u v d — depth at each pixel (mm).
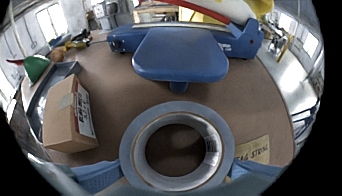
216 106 125
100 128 106
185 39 150
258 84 135
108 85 171
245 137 73
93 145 74
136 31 202
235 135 82
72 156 52
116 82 177
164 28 193
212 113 79
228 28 198
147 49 134
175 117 93
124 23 436
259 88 127
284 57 1437
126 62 223
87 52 288
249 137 70
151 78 110
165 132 106
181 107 89
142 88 164
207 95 142
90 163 56
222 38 171
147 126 76
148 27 214
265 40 2354
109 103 141
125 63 220
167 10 1731
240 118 99
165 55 120
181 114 85
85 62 240
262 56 1589
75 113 80
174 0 161
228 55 196
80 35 468
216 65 100
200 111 83
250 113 98
